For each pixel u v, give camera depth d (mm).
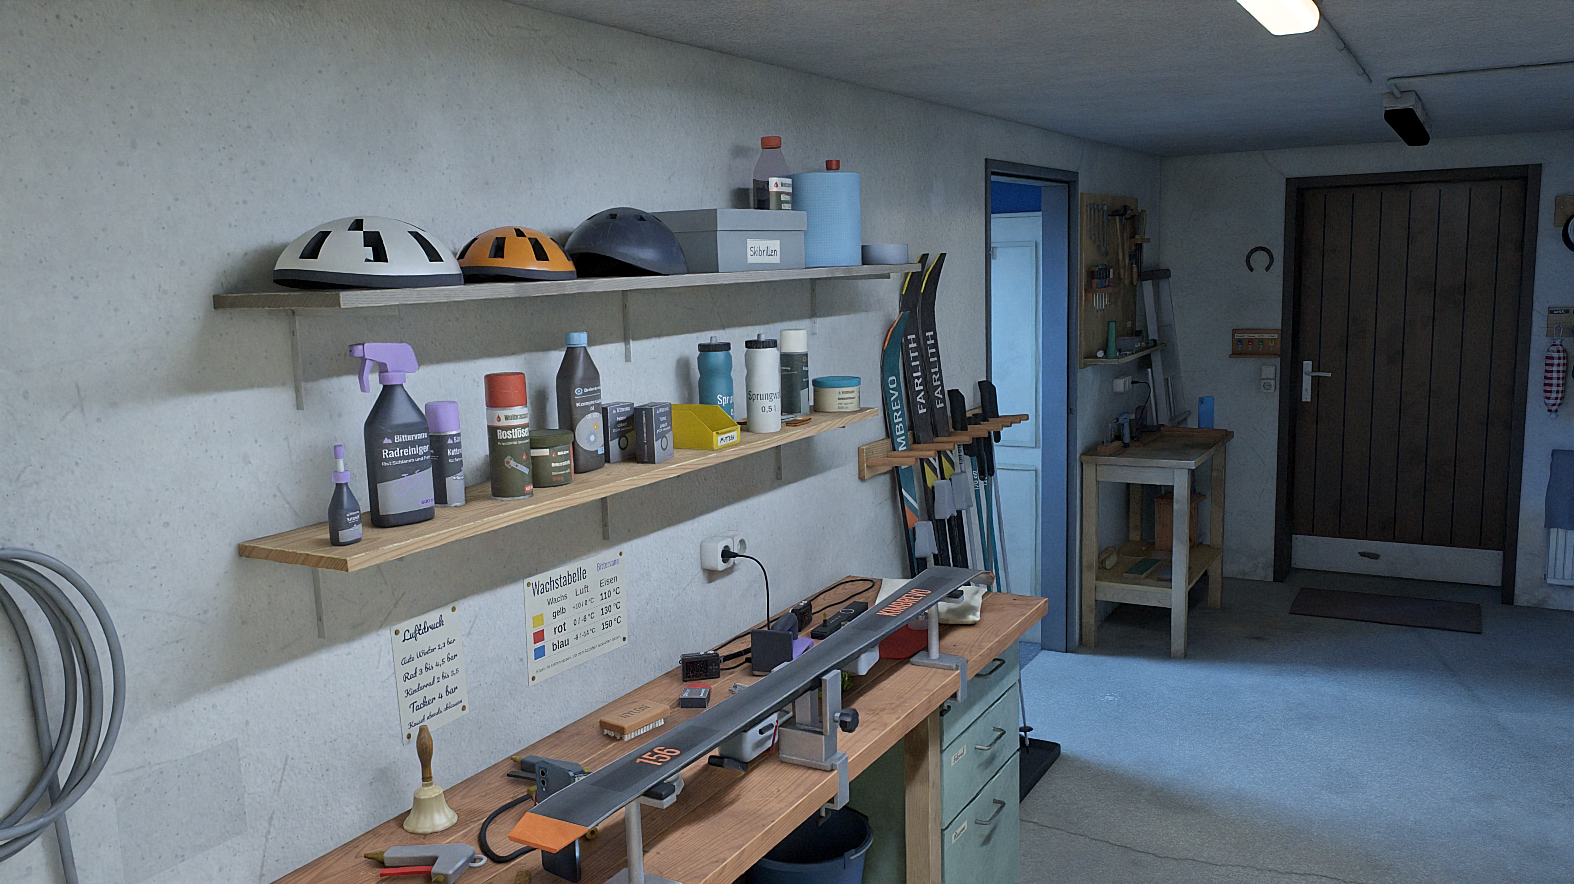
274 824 1755
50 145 1435
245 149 1659
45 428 1446
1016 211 5232
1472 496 6004
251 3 1656
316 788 1817
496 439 1906
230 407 1659
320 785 1823
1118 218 5339
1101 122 4404
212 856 1670
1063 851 3527
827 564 3223
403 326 1918
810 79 3012
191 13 1581
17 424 1418
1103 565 5477
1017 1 2211
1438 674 4855
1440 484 6066
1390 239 6013
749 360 2558
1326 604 5818
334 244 1594
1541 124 5059
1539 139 5411
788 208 2687
